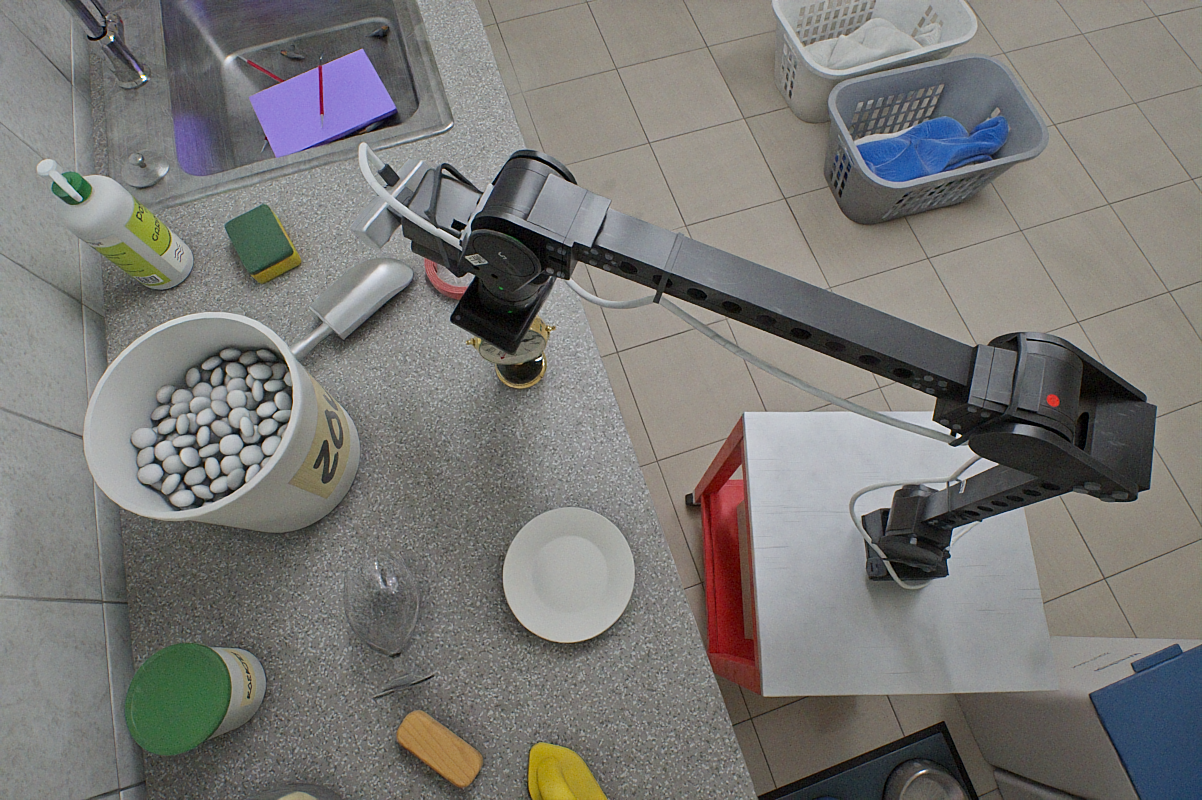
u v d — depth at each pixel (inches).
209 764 26.76
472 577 29.44
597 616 28.34
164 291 34.06
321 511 29.35
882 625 36.38
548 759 25.61
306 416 24.72
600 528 29.48
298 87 46.17
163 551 29.62
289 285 34.24
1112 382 18.53
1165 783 40.61
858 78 71.89
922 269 76.04
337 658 28.22
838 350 18.73
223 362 27.60
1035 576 37.34
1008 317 74.12
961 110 78.74
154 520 30.08
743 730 59.71
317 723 27.35
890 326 18.14
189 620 28.64
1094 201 79.66
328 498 28.97
